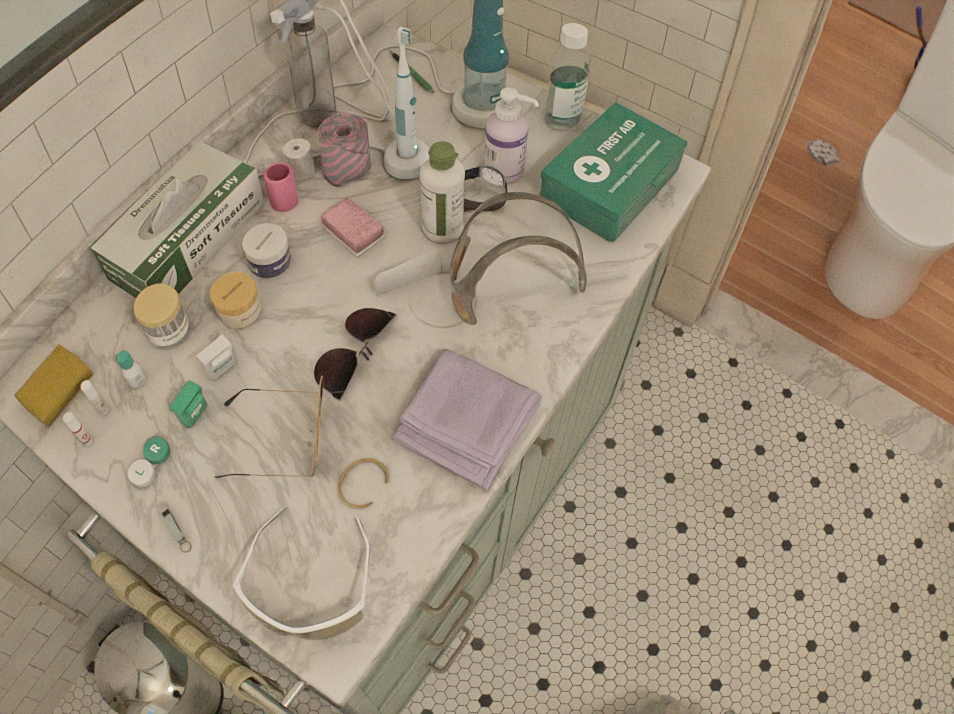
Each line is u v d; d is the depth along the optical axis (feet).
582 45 3.661
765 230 7.482
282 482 3.065
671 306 6.804
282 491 3.045
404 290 3.540
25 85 2.677
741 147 5.139
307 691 5.245
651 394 6.525
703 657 5.410
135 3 2.951
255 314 3.412
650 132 3.818
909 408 6.472
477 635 5.497
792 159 8.027
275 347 3.378
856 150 8.175
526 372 3.341
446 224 3.565
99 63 2.975
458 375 3.218
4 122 2.689
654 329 6.853
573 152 3.724
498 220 3.758
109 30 2.922
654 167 3.692
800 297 7.078
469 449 3.079
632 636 5.499
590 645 5.466
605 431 6.347
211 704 4.953
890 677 5.265
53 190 3.116
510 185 3.875
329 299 3.509
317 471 3.093
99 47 2.926
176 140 3.668
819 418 6.431
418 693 5.268
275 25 3.782
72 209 3.277
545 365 3.360
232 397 3.189
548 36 5.413
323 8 3.658
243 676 2.981
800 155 8.068
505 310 3.497
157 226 3.398
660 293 6.765
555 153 3.999
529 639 5.487
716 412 6.449
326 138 3.661
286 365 3.334
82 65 2.898
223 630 5.443
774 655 5.402
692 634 5.502
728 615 5.572
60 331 3.399
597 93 5.567
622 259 3.657
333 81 4.269
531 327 3.455
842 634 5.466
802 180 7.869
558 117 4.006
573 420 4.759
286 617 2.790
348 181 3.872
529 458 3.935
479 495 3.059
